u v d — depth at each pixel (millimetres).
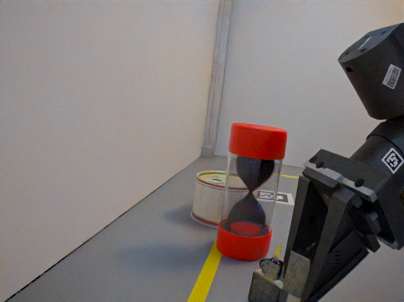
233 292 321
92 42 342
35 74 255
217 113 1147
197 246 426
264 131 372
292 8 1099
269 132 373
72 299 264
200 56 915
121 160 476
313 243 289
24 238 263
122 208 502
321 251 241
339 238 247
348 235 244
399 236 227
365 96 259
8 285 238
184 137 863
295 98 1135
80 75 330
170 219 513
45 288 270
